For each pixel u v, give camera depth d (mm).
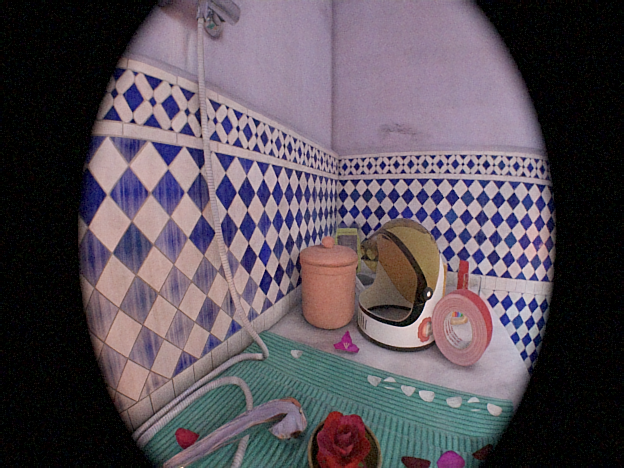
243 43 578
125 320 309
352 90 1162
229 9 430
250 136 564
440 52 949
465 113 936
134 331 322
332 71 1199
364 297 770
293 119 854
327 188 1086
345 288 663
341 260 643
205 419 350
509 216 877
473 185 936
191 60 439
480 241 945
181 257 404
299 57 865
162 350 370
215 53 496
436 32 944
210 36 476
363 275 1134
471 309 484
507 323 915
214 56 494
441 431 342
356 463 233
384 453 305
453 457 277
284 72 775
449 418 363
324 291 651
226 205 504
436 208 1020
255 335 468
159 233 362
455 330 661
